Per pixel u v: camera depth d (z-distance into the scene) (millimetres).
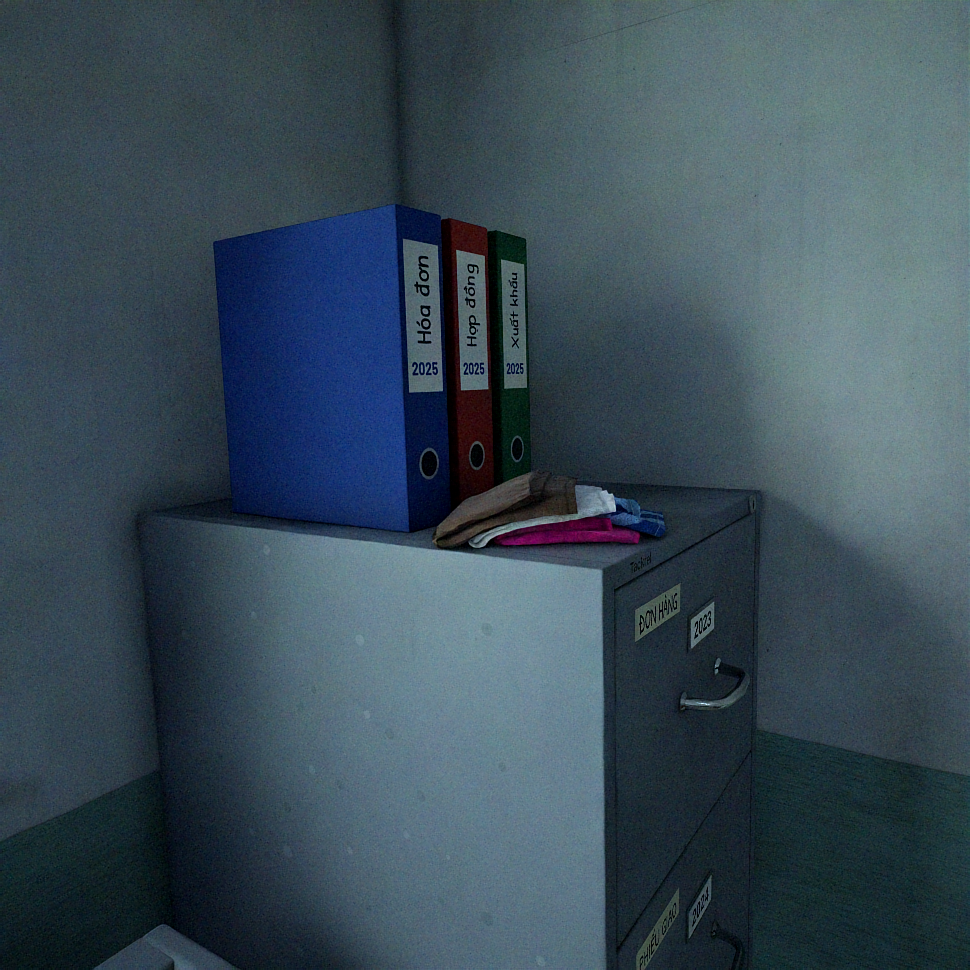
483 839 699
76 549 885
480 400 854
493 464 883
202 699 912
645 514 780
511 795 675
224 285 880
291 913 869
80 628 893
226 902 937
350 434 793
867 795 1022
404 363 745
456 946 734
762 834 1108
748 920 1045
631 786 669
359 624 752
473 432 846
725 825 923
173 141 960
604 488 1041
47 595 860
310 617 790
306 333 812
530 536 689
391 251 732
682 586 754
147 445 952
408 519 763
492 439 878
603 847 629
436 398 787
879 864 1024
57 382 858
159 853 991
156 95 938
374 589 735
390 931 782
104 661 919
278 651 825
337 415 801
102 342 898
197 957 737
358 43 1218
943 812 974
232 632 865
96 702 913
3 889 834
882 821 1016
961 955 983
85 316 880
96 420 897
